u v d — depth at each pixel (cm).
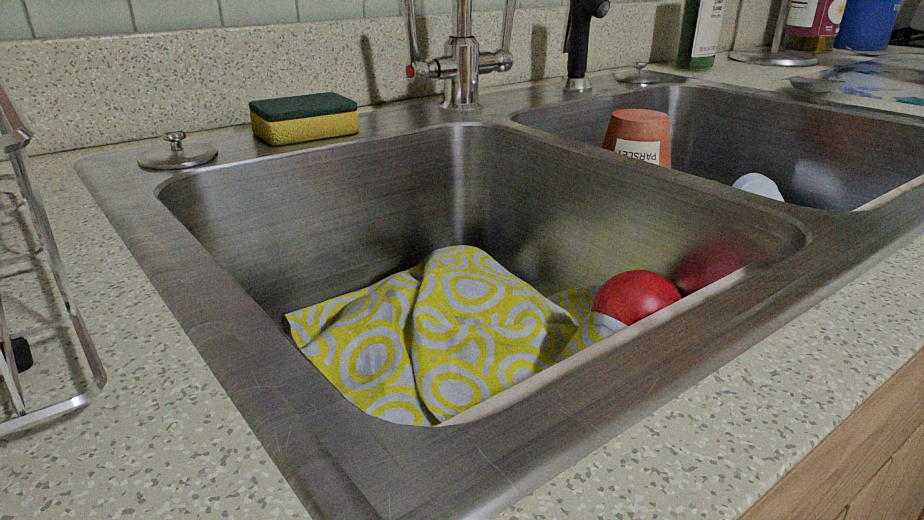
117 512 21.0
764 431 24.8
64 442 23.9
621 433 24.6
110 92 58.6
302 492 21.5
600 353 36.0
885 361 29.1
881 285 35.8
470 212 72.1
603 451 23.7
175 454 23.4
